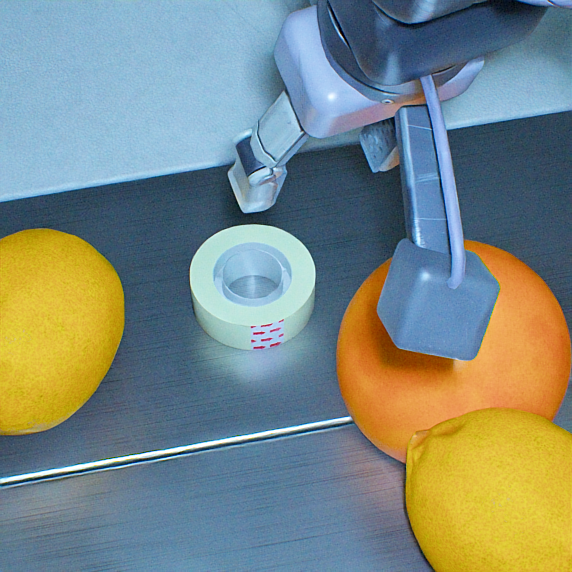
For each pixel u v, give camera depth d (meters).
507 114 0.812
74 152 0.797
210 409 0.713
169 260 0.760
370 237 0.768
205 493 0.690
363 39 0.418
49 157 0.795
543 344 0.670
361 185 0.785
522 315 0.667
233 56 0.834
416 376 0.661
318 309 0.744
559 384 0.681
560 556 0.605
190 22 0.847
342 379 0.695
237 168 0.559
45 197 0.781
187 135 0.803
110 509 0.685
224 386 0.720
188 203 0.779
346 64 0.453
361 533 0.679
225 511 0.685
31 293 0.662
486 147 0.799
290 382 0.722
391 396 0.669
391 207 0.778
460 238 0.418
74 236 0.696
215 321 0.722
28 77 0.825
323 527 0.681
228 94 0.819
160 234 0.768
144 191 0.783
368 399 0.679
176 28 0.845
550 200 0.781
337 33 0.446
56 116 0.810
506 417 0.627
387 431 0.680
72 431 0.707
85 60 0.832
